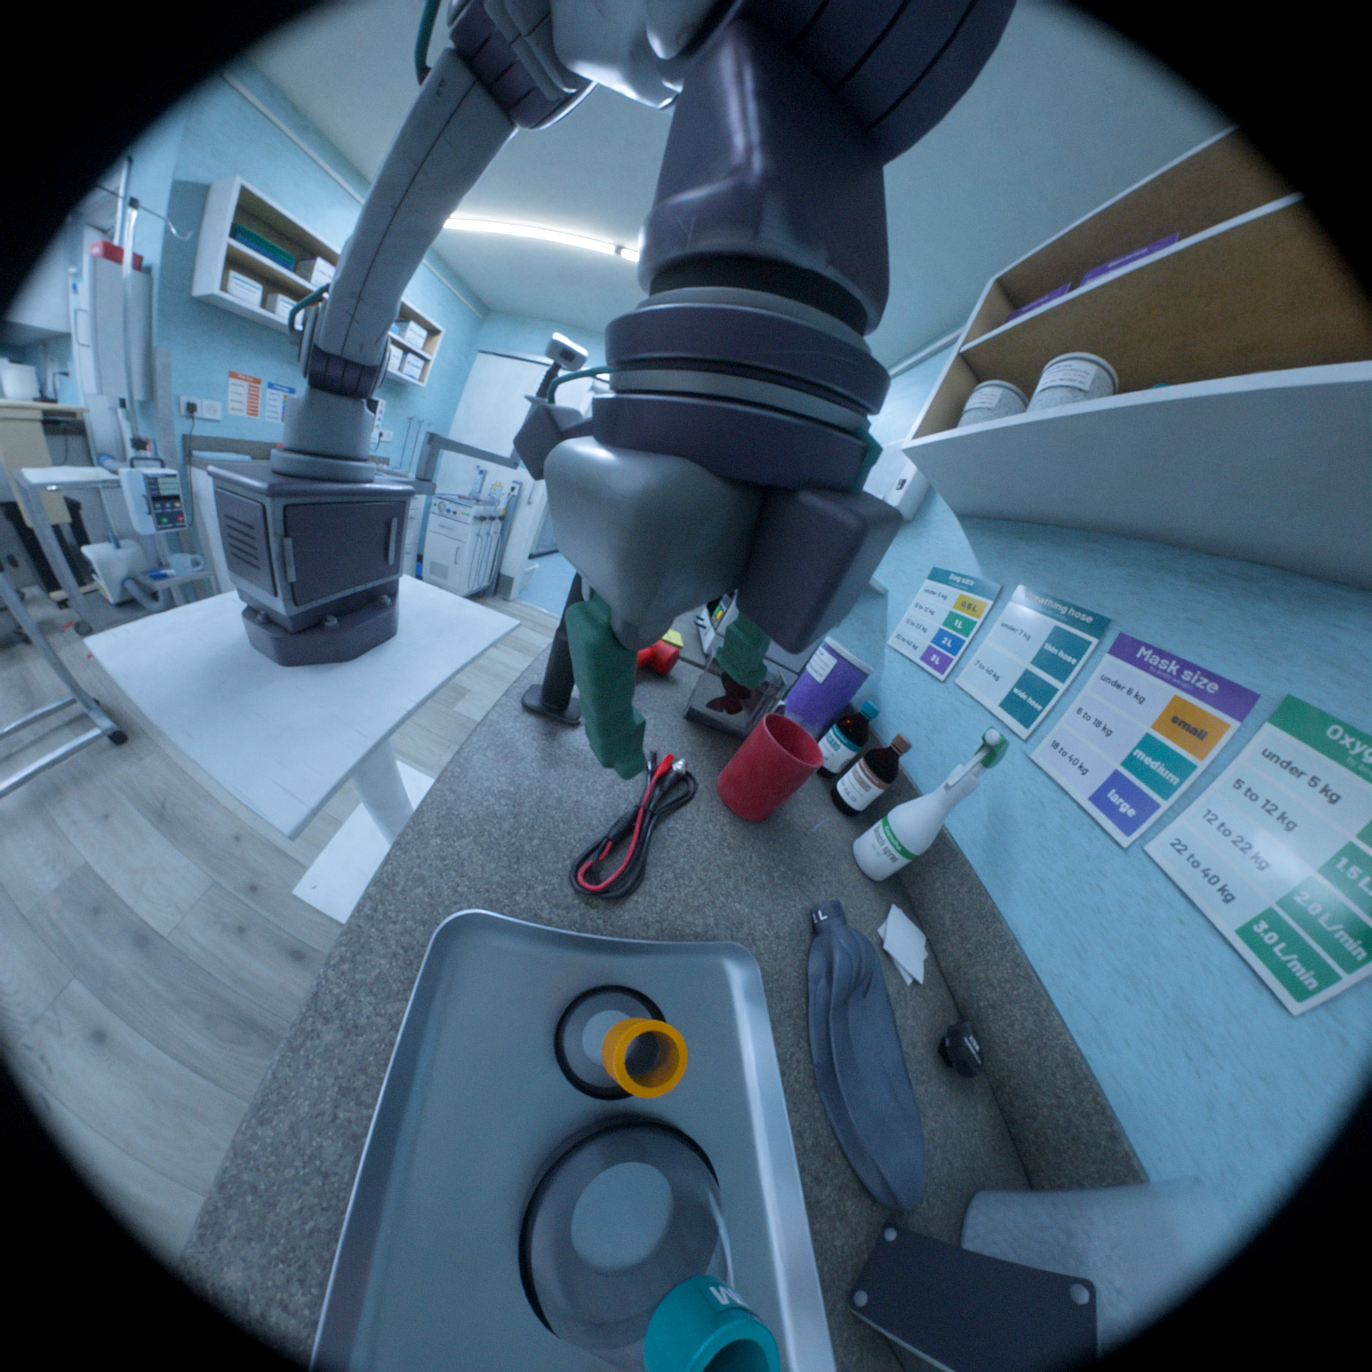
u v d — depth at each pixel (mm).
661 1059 62
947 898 224
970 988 137
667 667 456
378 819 392
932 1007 136
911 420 538
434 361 849
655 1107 58
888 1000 127
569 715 286
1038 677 218
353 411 102
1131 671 108
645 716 364
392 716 212
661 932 158
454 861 127
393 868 98
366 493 164
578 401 1439
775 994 138
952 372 221
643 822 228
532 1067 57
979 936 164
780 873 246
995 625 292
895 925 219
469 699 1239
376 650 251
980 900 186
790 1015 124
